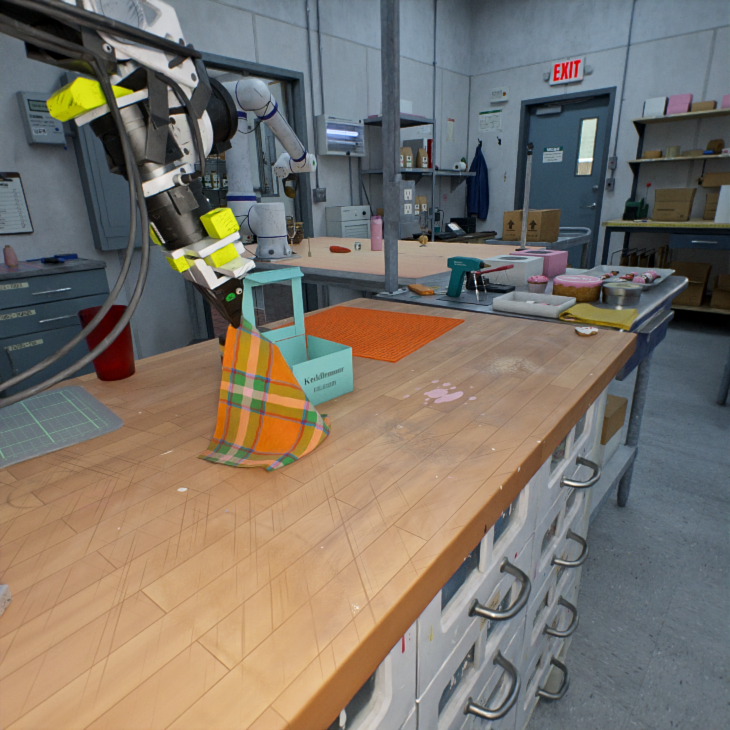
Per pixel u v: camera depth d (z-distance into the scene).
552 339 0.932
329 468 0.515
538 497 0.689
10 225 2.616
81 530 0.429
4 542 0.417
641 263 4.345
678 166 4.504
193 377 0.791
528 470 0.538
